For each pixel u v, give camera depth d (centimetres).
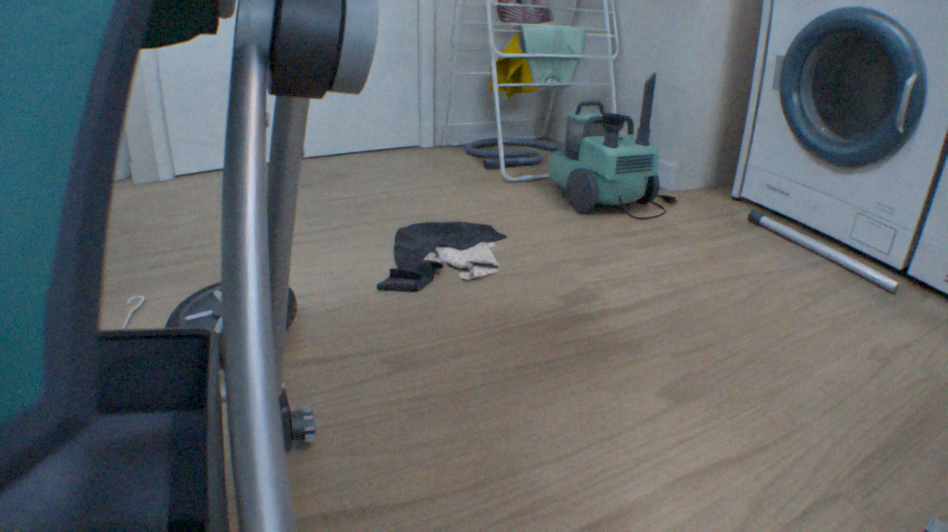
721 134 167.3
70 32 8.6
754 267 116.5
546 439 67.1
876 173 114.6
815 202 134.5
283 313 49.2
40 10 8.5
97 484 36.3
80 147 7.9
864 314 96.5
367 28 31.5
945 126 94.8
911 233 107.8
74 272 7.0
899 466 58.2
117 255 113.7
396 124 203.9
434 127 211.5
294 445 64.1
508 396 75.0
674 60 155.2
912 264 108.7
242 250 23.0
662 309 98.4
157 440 44.8
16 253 6.7
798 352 84.7
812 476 58.7
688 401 73.8
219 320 81.7
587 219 141.3
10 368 6.3
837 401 72.0
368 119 198.0
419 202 150.3
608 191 140.3
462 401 73.8
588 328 92.0
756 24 153.5
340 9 30.0
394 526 53.8
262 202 25.1
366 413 70.6
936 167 99.6
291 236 43.6
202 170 177.6
